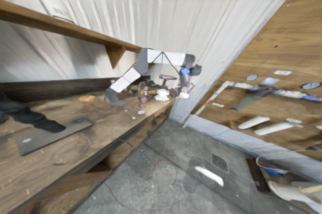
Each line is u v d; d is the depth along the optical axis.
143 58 0.307
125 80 0.390
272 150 0.897
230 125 0.825
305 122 0.600
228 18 0.509
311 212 0.573
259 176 0.789
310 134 0.627
